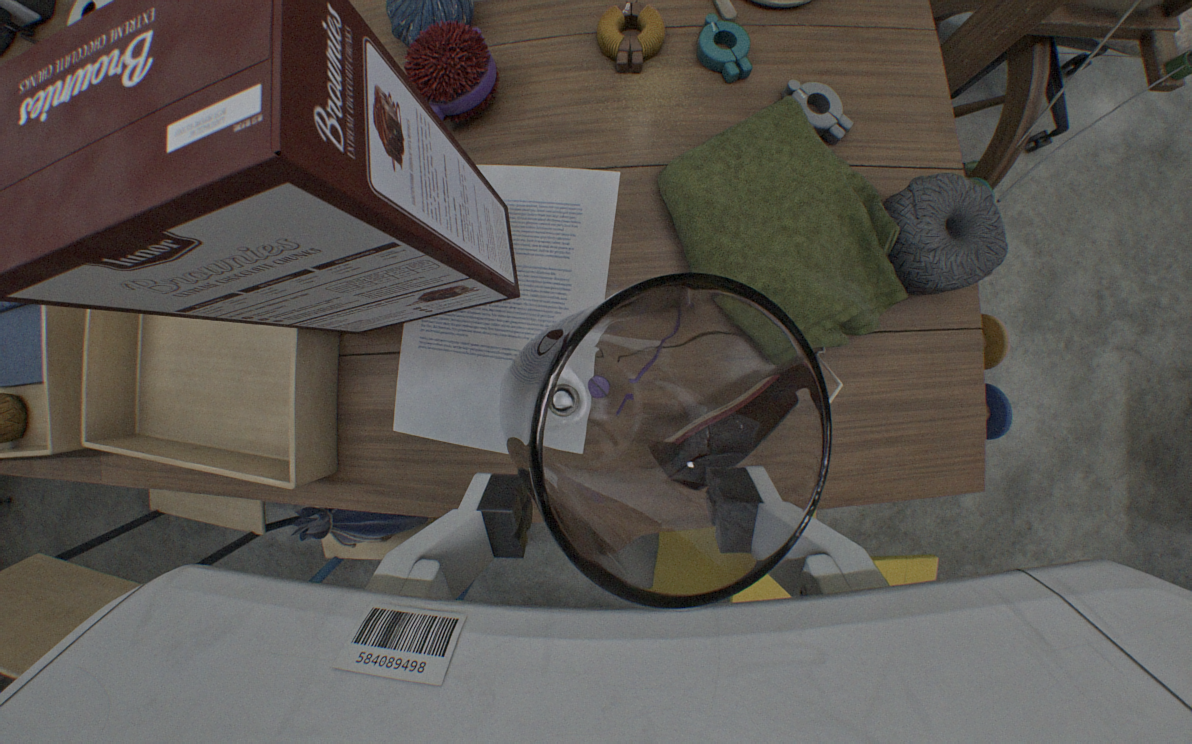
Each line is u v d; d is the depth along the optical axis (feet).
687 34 1.196
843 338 0.999
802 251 1.013
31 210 0.336
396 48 1.293
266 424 1.280
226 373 1.302
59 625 1.363
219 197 0.334
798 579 0.248
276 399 1.277
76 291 0.433
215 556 2.039
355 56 0.433
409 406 1.249
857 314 0.968
